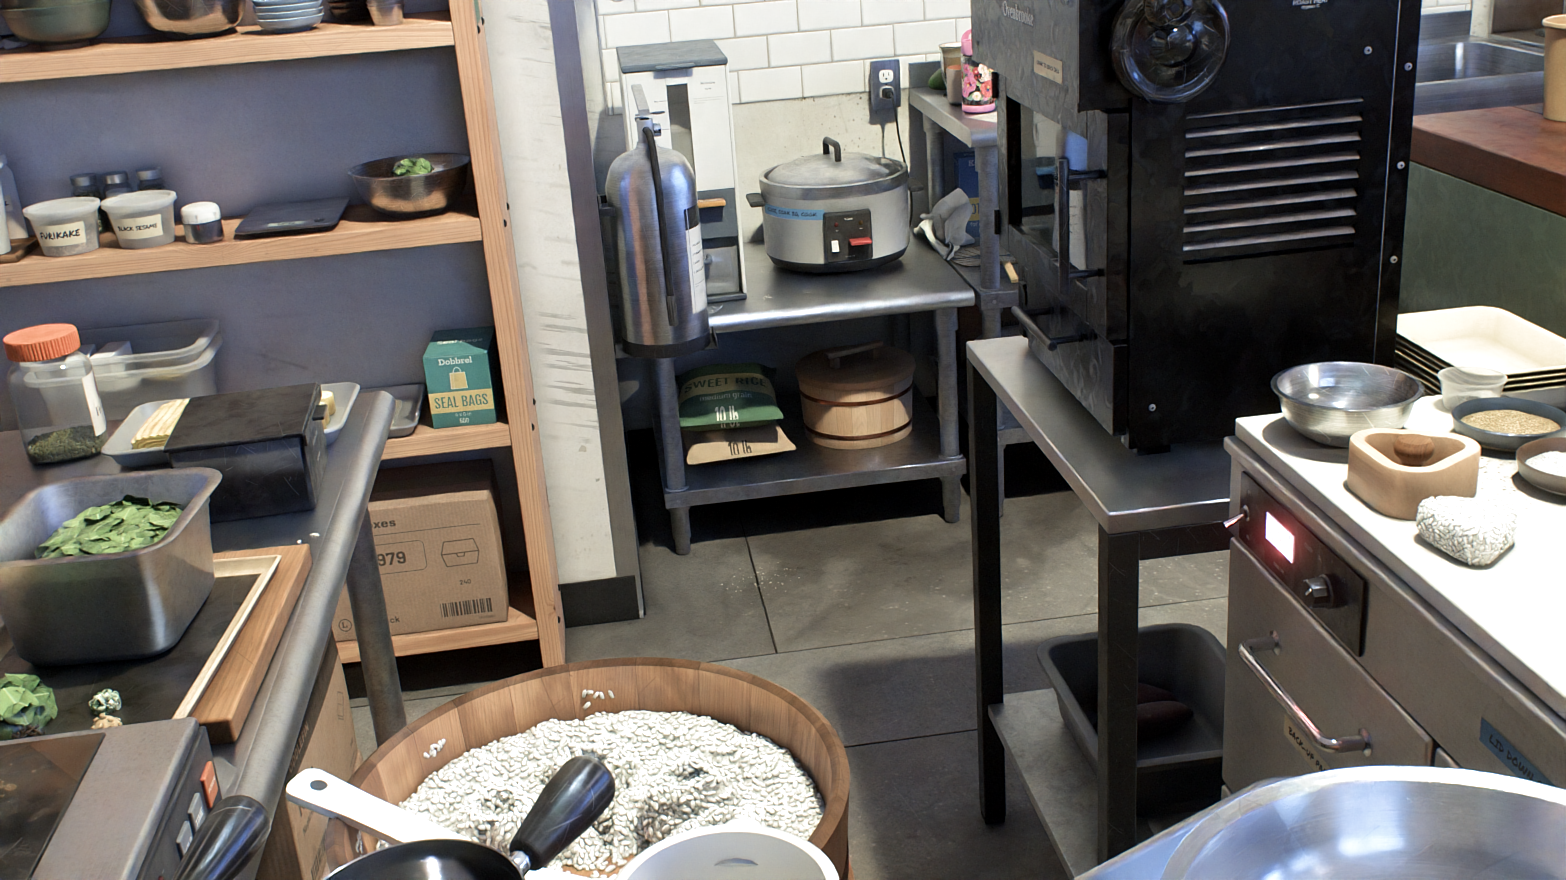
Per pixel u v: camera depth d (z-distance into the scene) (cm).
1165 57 157.1
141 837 88.1
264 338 292.1
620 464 309.9
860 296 332.9
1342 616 134.8
